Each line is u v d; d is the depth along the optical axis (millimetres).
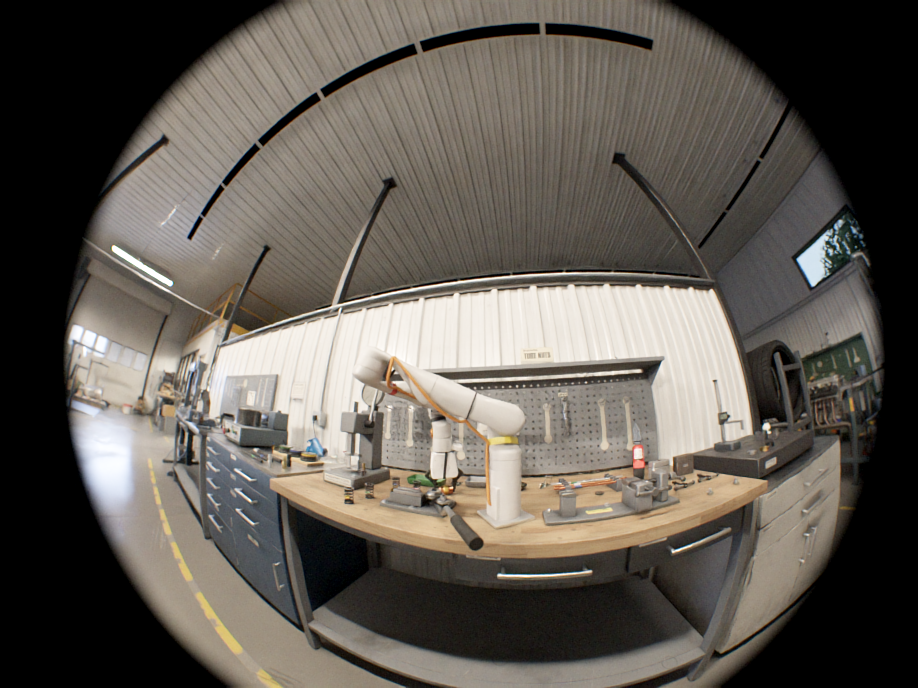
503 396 1115
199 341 3023
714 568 296
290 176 1893
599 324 1192
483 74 1094
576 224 3157
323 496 520
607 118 1358
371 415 850
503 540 381
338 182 2259
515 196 2769
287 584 417
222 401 1728
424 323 1428
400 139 1825
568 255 3942
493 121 1662
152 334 2421
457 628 495
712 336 983
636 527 326
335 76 837
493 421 545
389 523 436
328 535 743
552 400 1058
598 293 1249
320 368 1512
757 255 1963
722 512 250
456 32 575
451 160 2204
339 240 3397
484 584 832
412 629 463
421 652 347
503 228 3419
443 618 552
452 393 549
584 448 948
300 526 612
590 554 342
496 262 4290
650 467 611
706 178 1523
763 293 2041
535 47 738
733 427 772
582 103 1261
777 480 226
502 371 1018
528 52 805
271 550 479
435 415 781
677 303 1114
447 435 746
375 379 544
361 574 845
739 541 212
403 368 535
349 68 800
